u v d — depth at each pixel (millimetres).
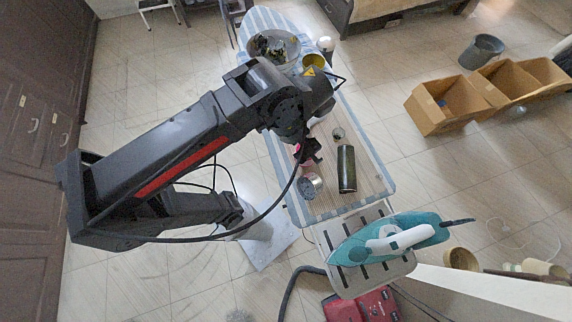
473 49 1968
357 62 2168
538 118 1857
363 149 707
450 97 1849
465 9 2490
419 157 1678
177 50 2247
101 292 1258
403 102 1932
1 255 1003
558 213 1477
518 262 1336
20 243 1094
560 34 2415
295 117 277
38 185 1273
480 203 1510
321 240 593
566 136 1772
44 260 1187
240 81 237
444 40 2339
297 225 602
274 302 1242
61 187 199
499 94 1589
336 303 1090
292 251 1368
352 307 1071
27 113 1337
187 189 1553
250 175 1605
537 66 1997
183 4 2341
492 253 1361
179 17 2518
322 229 606
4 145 1155
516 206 1500
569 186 1568
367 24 2297
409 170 1627
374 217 622
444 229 456
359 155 697
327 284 1285
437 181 1586
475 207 1497
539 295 507
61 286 1269
